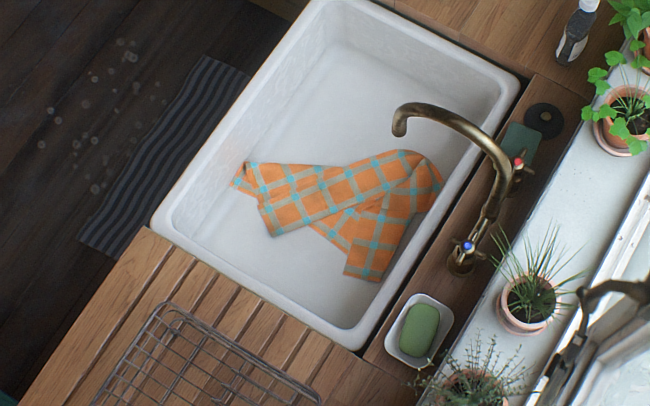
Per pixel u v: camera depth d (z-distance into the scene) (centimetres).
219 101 272.4
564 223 145.4
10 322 246.1
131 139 268.2
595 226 145.2
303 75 198.6
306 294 184.6
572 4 182.4
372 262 186.8
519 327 131.7
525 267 142.6
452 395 123.1
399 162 195.4
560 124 171.2
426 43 184.3
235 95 273.1
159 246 162.3
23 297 249.0
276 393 152.3
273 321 157.2
